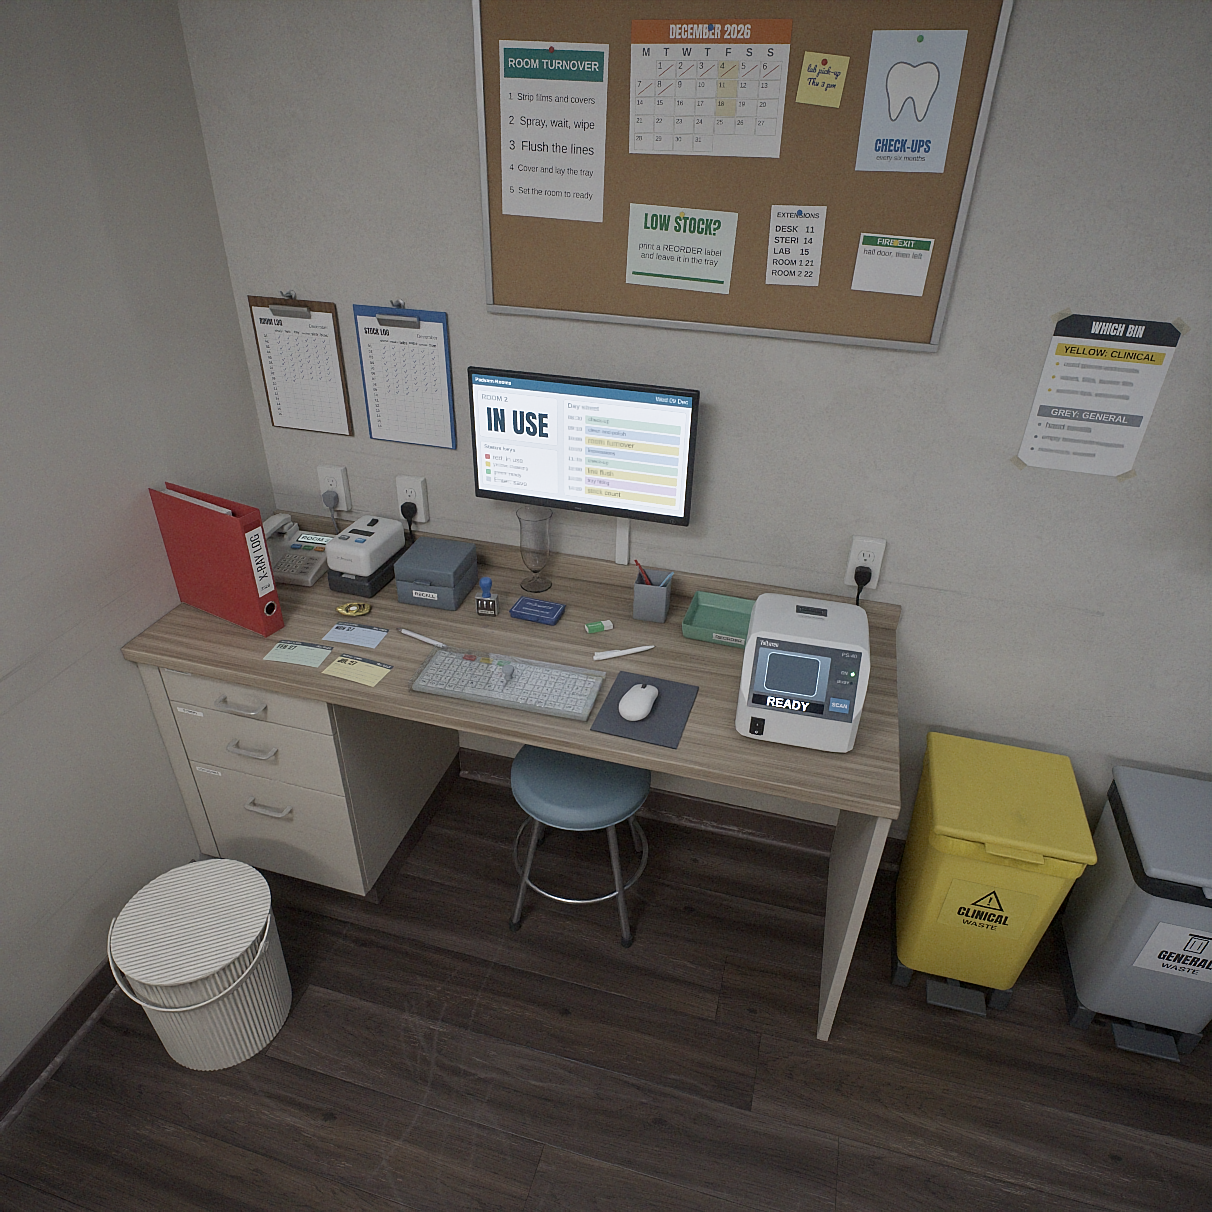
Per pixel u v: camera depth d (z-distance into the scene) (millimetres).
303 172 1766
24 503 1519
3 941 1620
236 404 2031
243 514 1755
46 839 1685
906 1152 1673
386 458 2077
